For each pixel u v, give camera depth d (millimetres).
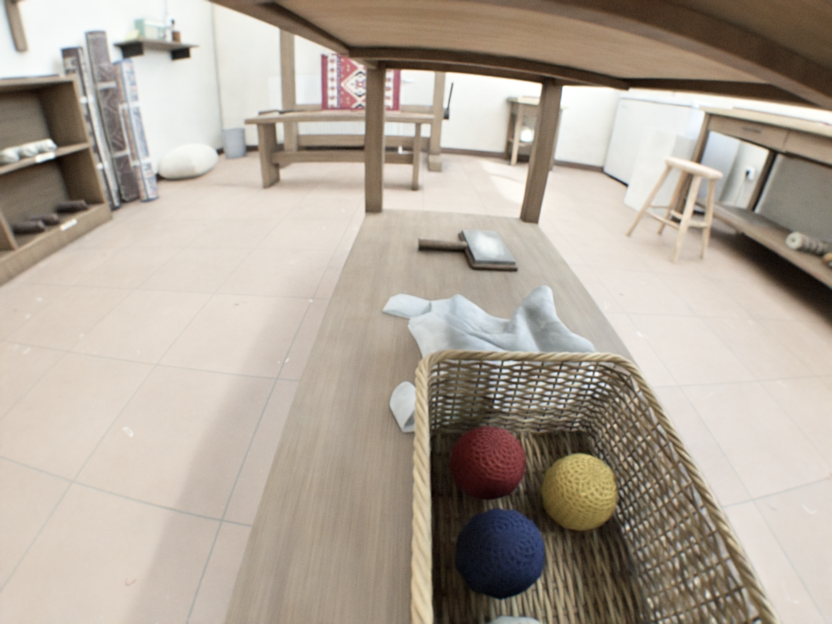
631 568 264
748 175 2005
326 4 228
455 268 784
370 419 428
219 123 2957
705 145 1731
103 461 492
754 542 418
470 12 242
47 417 537
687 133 1994
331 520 312
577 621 229
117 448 521
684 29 138
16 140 1068
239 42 2581
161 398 640
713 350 890
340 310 623
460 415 397
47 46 1102
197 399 653
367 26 322
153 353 750
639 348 888
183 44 1919
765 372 804
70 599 299
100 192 1444
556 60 444
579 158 3228
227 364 750
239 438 591
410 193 1968
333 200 1799
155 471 501
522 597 251
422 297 675
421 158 2947
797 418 649
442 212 1106
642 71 373
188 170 2157
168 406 626
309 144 2692
